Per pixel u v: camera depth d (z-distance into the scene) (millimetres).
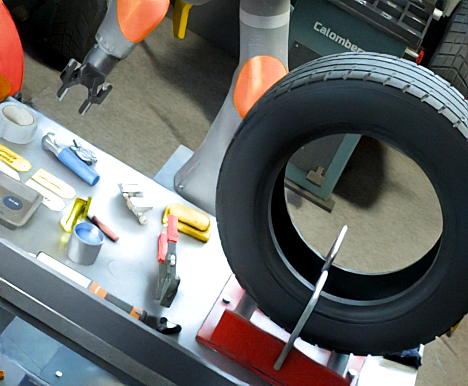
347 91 2354
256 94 3127
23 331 3740
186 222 2911
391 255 5148
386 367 2830
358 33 4880
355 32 4882
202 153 3322
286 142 2438
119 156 4828
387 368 2828
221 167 2515
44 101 4916
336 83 2363
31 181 2805
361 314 2556
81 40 4982
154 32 5901
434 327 2502
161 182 3360
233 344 2582
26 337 3724
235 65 6001
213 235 2964
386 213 5437
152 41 5809
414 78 2386
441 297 2469
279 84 2478
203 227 2912
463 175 2348
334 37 4912
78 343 2483
